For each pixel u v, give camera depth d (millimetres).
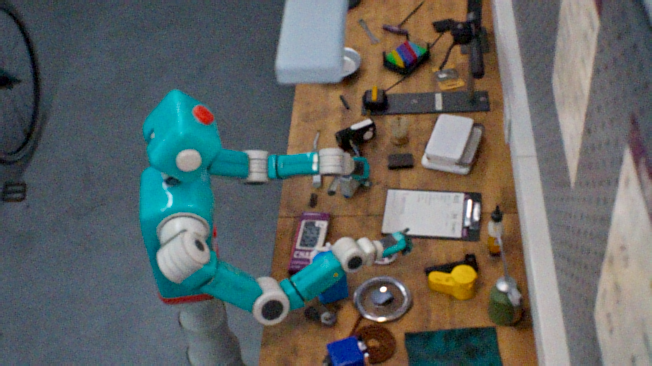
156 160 1680
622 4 1119
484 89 2512
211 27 4490
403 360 1884
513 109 2147
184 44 4404
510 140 2166
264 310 1829
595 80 1300
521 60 2217
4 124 4074
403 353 1897
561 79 1603
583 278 1432
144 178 1848
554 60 1684
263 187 3611
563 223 1621
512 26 2394
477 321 1939
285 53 1069
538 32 1896
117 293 3276
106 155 3848
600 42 1259
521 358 1860
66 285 3328
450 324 1940
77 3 4779
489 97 2484
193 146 1675
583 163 1410
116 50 4422
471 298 1985
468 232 2124
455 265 2036
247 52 4304
